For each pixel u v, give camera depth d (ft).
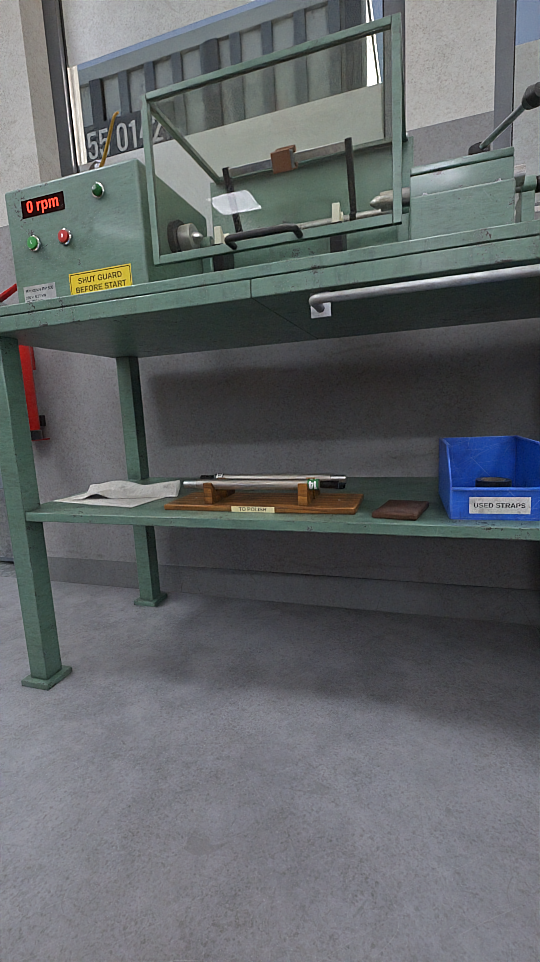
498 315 3.309
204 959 1.685
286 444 4.452
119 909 1.871
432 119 3.617
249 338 3.764
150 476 5.011
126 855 2.099
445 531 2.363
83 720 3.053
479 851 2.031
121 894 1.929
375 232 3.373
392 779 2.443
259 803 2.338
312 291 2.330
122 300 2.643
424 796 2.328
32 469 3.326
